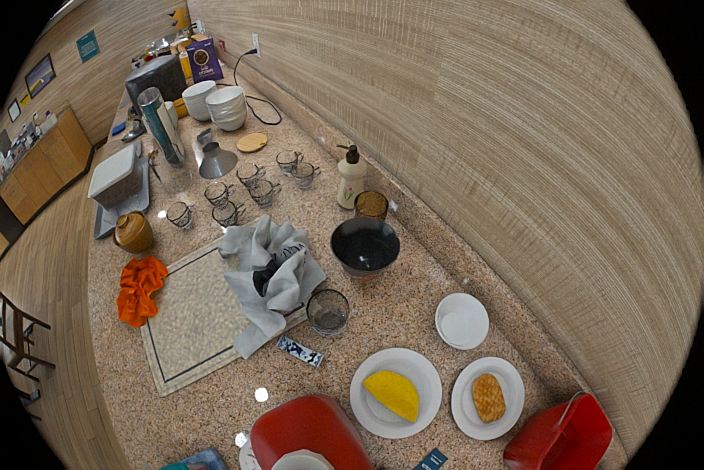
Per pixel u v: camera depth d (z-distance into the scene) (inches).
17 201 54.60
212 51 42.74
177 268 21.20
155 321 18.04
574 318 11.93
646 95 3.92
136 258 21.77
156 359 16.14
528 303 15.41
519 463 9.68
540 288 13.99
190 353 16.84
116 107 95.06
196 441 12.92
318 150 31.39
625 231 7.48
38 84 44.49
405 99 17.00
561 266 11.95
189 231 23.90
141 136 36.27
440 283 21.06
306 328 18.78
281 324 17.28
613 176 7.29
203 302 19.45
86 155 88.68
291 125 35.06
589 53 5.51
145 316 17.45
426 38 12.47
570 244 10.93
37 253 59.06
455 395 15.15
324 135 29.38
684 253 3.98
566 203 10.33
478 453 12.71
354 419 14.90
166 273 20.36
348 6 15.57
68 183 82.06
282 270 17.45
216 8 43.90
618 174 7.00
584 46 5.52
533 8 6.37
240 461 12.19
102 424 32.29
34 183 61.51
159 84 35.68
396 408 14.54
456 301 18.81
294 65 28.13
